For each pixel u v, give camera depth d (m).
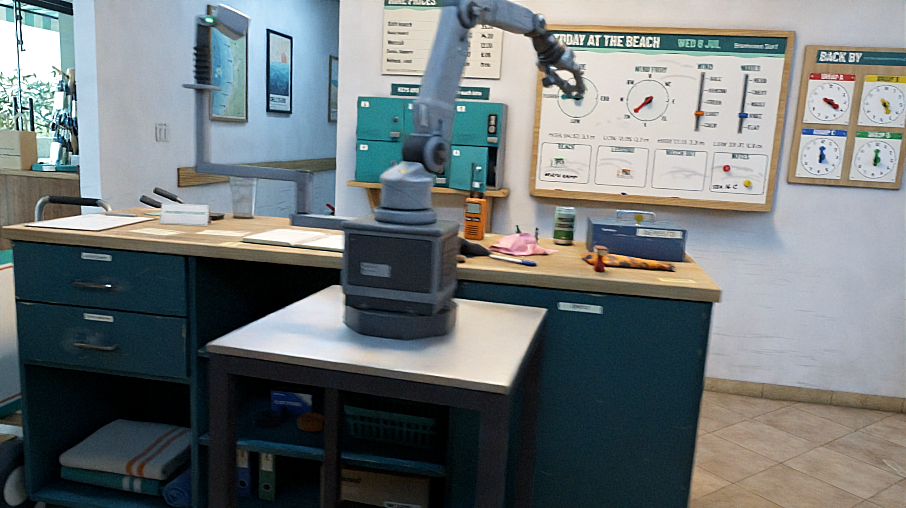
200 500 1.988
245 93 5.139
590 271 1.732
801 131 3.293
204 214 2.143
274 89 5.614
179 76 4.304
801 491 2.580
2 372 2.277
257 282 2.234
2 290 2.332
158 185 4.183
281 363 1.209
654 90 3.376
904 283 3.341
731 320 3.512
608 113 3.431
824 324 3.437
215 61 4.686
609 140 3.451
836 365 3.459
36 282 1.925
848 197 3.321
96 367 1.937
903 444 3.057
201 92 1.448
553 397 1.719
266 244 1.855
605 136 3.451
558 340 1.693
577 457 1.734
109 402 2.394
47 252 1.903
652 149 3.423
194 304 1.870
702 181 3.406
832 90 3.237
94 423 2.325
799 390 3.504
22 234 1.905
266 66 5.463
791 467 2.773
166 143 4.228
